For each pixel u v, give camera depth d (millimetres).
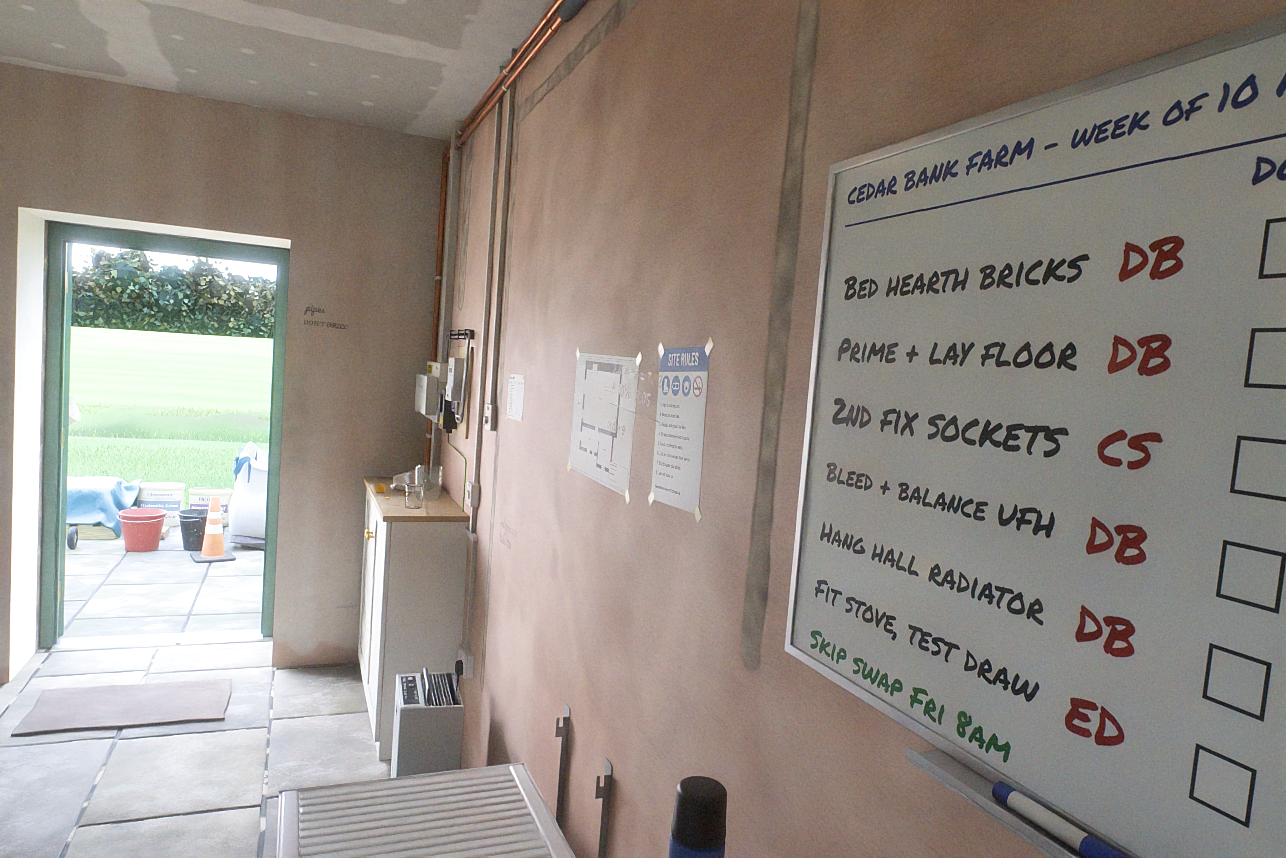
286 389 4022
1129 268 701
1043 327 779
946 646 877
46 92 3546
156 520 6098
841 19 1120
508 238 2890
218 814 2819
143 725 3405
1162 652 661
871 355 1012
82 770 3032
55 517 4108
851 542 1032
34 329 3842
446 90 3395
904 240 965
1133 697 681
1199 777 630
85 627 4472
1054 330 768
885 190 1000
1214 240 636
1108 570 707
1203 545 634
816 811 1097
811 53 1184
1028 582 783
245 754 3240
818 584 1092
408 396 4244
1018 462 800
